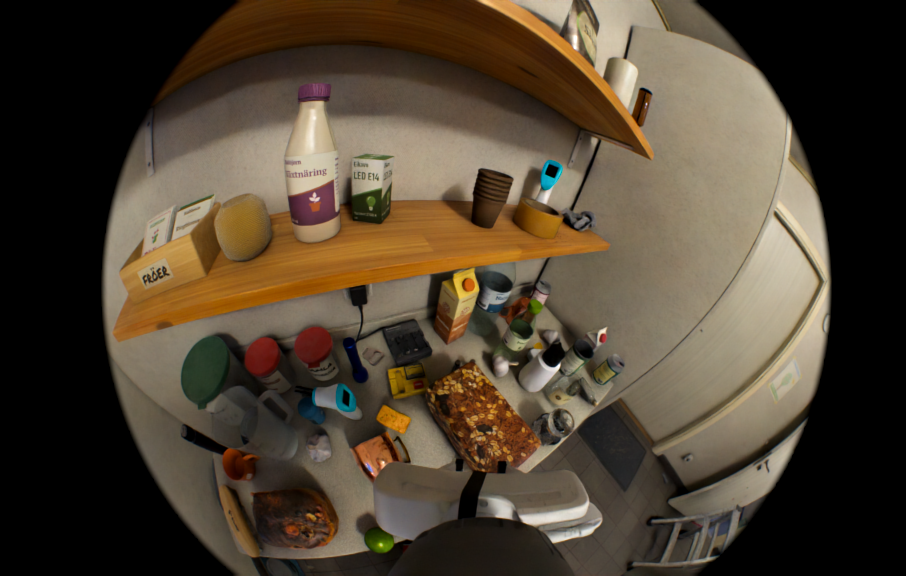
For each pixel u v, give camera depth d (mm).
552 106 356
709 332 831
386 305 553
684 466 756
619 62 178
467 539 56
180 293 94
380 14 84
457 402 366
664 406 1125
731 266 251
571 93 234
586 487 910
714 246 290
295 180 164
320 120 146
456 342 613
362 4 59
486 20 98
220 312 127
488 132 368
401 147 316
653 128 341
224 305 127
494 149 403
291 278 172
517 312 665
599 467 1025
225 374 215
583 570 387
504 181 300
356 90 209
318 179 178
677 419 992
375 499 109
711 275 309
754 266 478
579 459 1082
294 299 385
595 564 403
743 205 183
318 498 192
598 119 302
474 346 617
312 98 125
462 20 103
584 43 162
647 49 202
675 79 197
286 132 193
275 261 182
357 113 238
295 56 114
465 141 363
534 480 147
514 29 105
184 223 104
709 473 493
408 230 293
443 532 65
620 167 478
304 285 178
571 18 127
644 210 454
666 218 401
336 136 246
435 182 397
